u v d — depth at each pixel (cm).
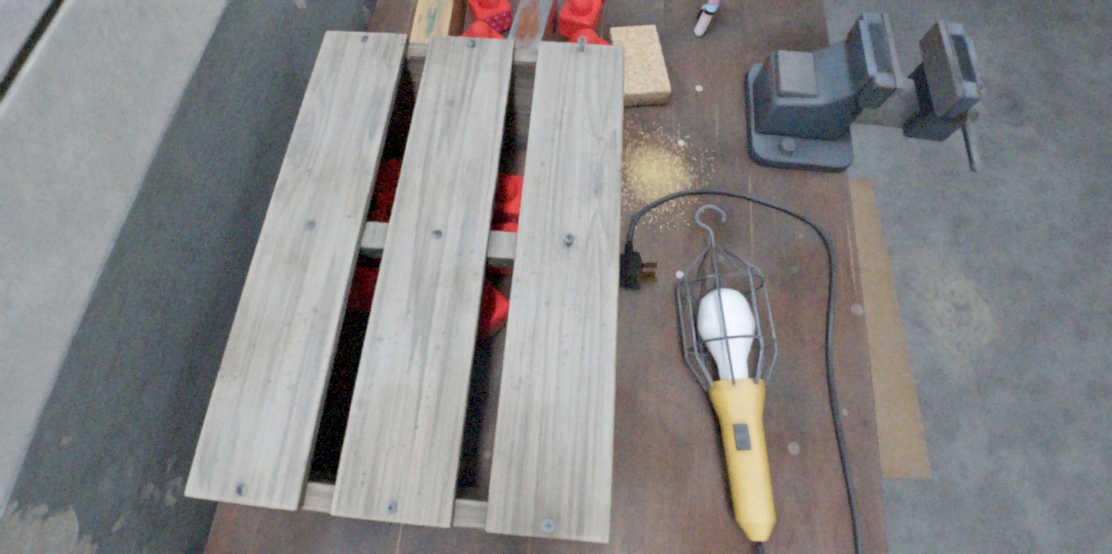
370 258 54.9
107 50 31.8
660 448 49.5
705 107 64.7
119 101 33.3
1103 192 159.6
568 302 38.5
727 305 48.2
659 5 71.4
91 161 31.7
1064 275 148.8
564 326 37.8
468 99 45.6
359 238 41.0
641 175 61.0
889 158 164.4
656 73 63.1
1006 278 148.5
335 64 47.2
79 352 32.0
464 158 43.3
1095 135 168.1
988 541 122.2
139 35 34.2
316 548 46.3
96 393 33.5
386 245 40.3
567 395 35.9
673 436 49.9
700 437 49.9
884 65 50.8
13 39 26.2
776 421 50.4
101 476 34.4
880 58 51.2
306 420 35.3
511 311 38.2
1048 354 139.8
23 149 27.3
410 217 41.2
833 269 55.8
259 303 38.5
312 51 56.8
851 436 49.7
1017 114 171.3
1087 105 173.0
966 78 50.2
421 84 46.3
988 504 125.4
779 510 47.3
